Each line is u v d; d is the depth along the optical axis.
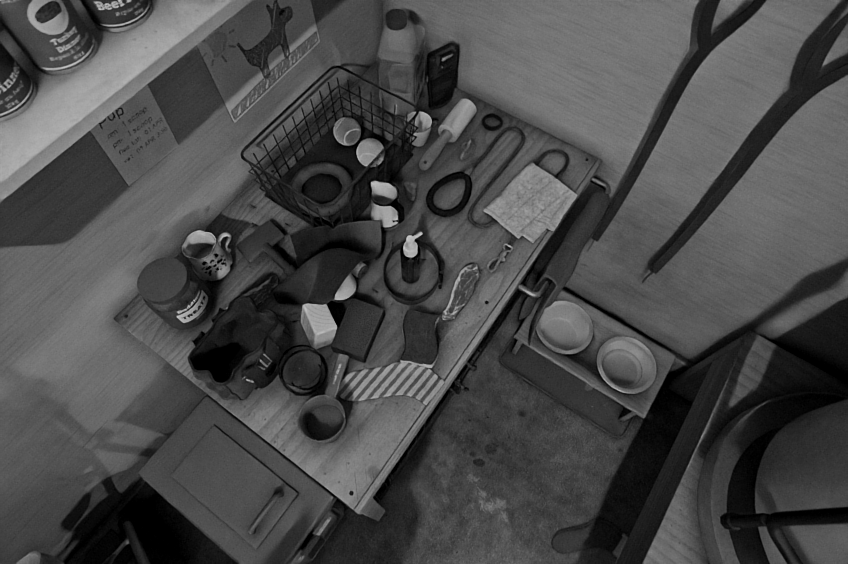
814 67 0.787
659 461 1.655
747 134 0.989
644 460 1.657
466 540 1.565
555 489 1.624
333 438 0.939
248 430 1.217
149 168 0.962
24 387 0.991
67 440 1.176
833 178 0.954
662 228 1.306
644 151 1.096
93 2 0.614
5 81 0.563
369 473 0.951
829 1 0.761
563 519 1.586
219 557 1.554
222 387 0.923
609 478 1.635
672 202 1.224
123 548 1.343
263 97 1.118
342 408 0.951
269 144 1.220
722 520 0.963
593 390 1.754
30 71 0.622
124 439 1.364
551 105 1.221
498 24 1.137
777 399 1.224
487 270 1.127
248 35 0.990
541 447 1.679
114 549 1.342
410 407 1.002
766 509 1.012
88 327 1.047
